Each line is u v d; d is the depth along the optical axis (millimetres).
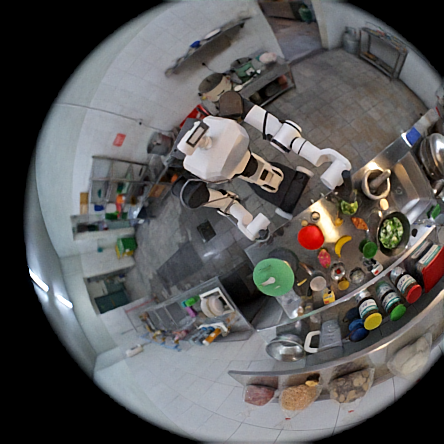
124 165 1632
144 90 921
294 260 948
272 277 844
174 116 1580
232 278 1713
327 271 865
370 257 710
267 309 1431
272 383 278
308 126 1617
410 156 580
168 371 650
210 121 506
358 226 751
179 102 1420
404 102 910
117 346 1395
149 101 1107
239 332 1132
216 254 2235
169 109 1421
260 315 1365
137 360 840
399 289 347
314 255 897
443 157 324
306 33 1259
